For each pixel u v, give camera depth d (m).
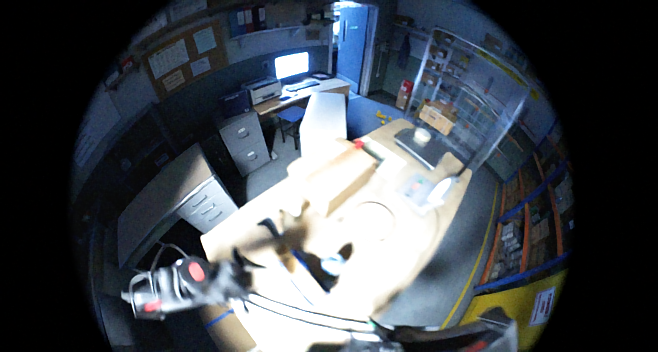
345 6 1.864
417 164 0.865
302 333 0.468
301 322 0.473
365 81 2.764
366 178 0.714
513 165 1.584
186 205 0.936
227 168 1.831
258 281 0.557
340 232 0.660
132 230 0.722
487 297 0.926
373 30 1.742
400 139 0.895
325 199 0.559
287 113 1.782
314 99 1.425
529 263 0.613
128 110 0.665
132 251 0.643
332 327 0.481
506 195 1.715
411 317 1.146
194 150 1.105
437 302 1.188
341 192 0.604
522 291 0.517
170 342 0.858
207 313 0.813
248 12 0.690
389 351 0.201
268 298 0.528
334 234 0.656
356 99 2.980
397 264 0.591
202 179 0.940
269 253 0.613
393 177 0.806
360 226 0.668
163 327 0.900
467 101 1.694
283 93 1.594
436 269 1.355
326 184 0.590
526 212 0.920
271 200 0.731
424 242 0.633
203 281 0.228
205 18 0.576
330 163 0.641
